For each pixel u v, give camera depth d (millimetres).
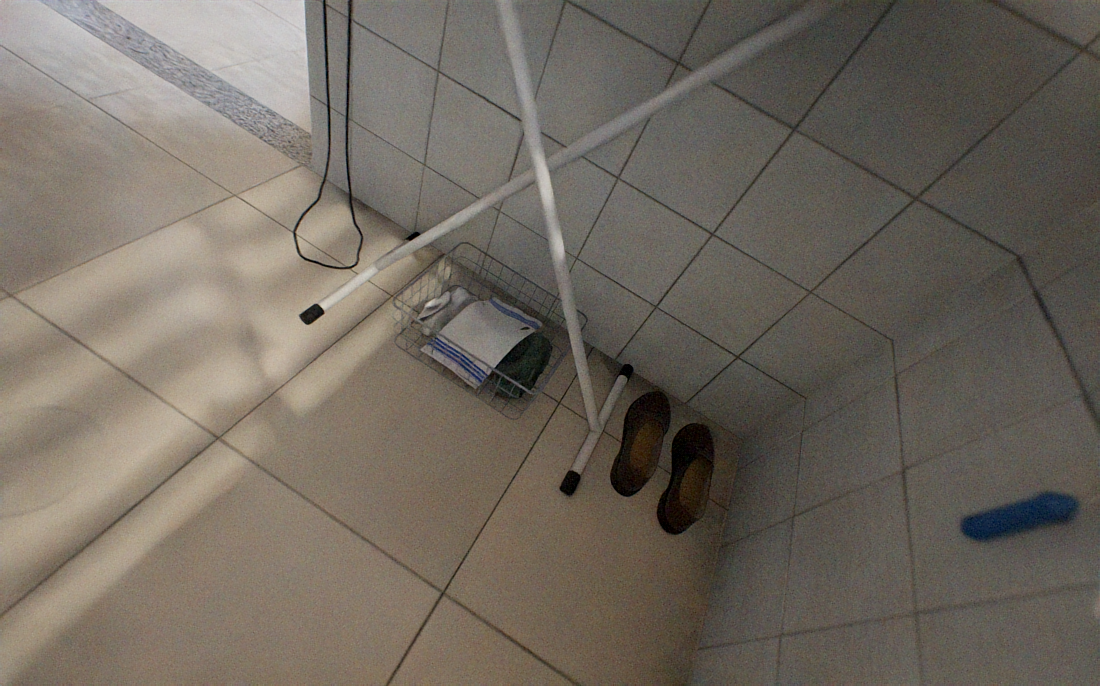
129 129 1115
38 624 583
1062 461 459
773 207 778
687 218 857
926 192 674
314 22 949
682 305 975
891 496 624
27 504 648
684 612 844
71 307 826
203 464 744
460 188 1045
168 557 661
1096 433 446
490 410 968
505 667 709
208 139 1178
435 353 946
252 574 680
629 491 924
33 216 905
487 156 963
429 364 978
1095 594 378
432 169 1049
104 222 946
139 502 690
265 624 651
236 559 684
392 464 839
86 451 706
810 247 791
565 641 756
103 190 991
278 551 706
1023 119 585
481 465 890
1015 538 456
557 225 717
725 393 1070
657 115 770
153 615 621
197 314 891
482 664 702
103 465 702
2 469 662
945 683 438
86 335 805
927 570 518
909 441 652
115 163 1043
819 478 784
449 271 1167
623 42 727
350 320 991
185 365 828
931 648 467
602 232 952
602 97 791
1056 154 591
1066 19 521
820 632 599
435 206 1111
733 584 828
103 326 823
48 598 599
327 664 646
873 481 671
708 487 944
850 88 640
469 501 843
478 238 1113
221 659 616
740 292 899
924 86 606
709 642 793
